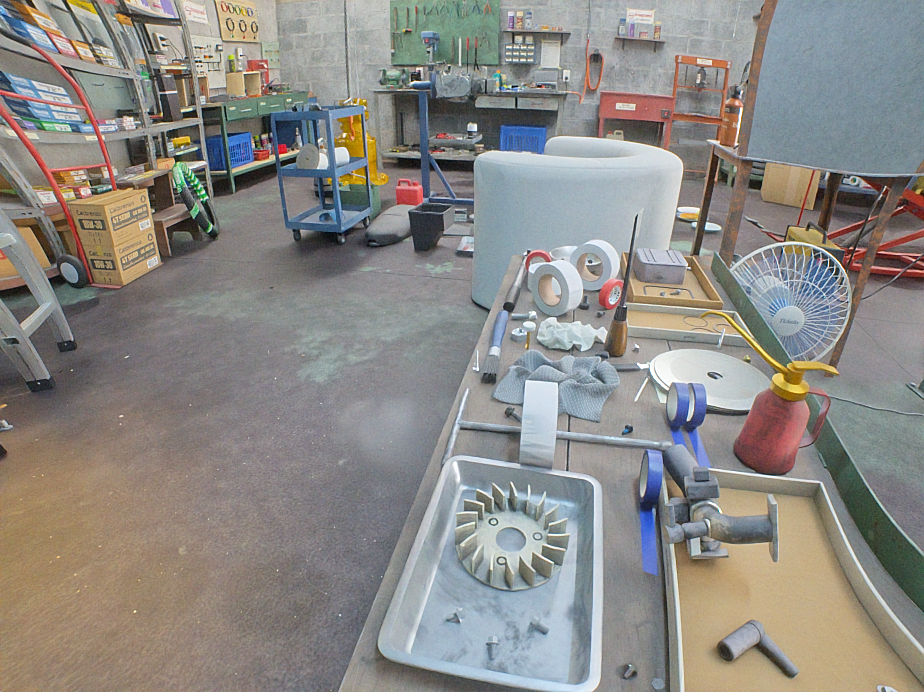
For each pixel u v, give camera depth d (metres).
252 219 3.820
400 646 0.427
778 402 0.608
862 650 0.424
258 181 5.196
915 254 3.354
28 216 2.467
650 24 5.141
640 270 1.220
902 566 0.480
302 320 2.269
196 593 1.046
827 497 0.558
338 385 1.804
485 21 5.424
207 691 0.860
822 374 1.920
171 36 4.254
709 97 5.394
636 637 0.447
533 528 0.552
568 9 5.232
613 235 2.053
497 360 0.845
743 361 0.884
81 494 1.279
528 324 0.899
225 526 1.227
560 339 0.916
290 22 5.778
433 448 1.508
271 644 0.958
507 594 0.484
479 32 5.495
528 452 0.589
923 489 1.350
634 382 0.832
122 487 1.314
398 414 1.655
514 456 0.665
